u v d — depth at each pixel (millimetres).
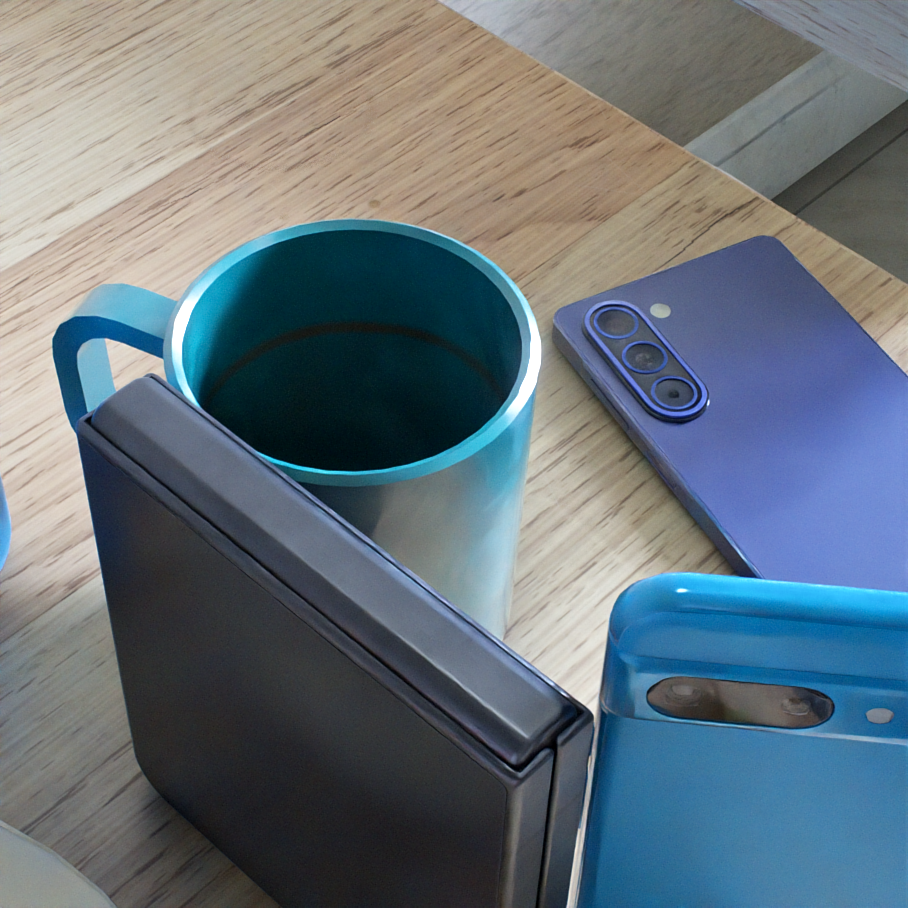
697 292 559
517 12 1310
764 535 499
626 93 1479
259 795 402
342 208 593
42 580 495
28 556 500
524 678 323
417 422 490
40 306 561
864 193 1745
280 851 413
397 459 503
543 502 517
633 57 1456
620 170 607
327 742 360
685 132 1584
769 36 1599
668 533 510
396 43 648
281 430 488
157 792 452
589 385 542
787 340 547
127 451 358
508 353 441
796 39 1638
